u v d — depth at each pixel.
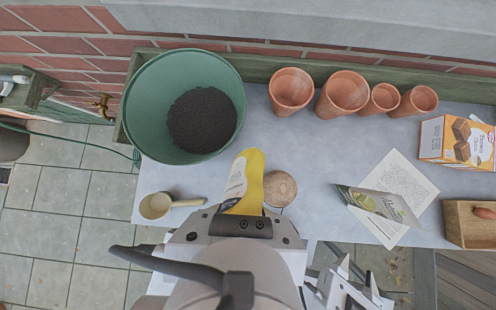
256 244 0.072
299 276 0.097
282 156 0.415
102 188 1.221
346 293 0.189
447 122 0.372
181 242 0.089
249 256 0.062
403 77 0.362
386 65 0.359
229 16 0.232
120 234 1.175
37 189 1.211
